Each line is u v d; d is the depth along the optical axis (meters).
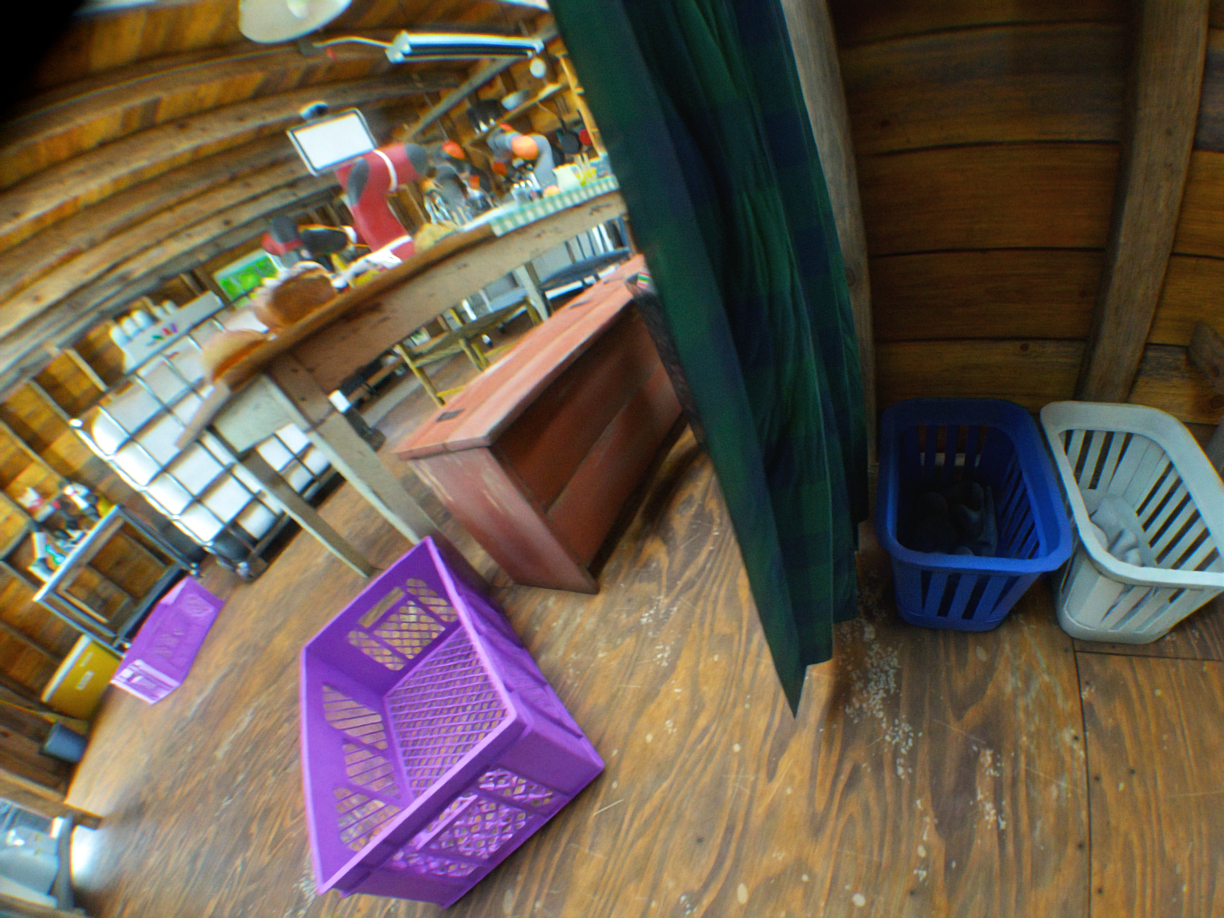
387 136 2.839
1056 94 0.351
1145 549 0.605
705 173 0.194
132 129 0.798
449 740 0.812
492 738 0.500
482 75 2.288
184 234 1.946
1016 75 0.354
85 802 1.099
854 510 0.656
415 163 0.990
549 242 1.139
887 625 0.725
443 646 1.006
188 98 0.907
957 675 0.631
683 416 1.392
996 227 0.526
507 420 0.669
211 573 2.316
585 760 0.661
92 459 1.999
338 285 0.705
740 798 0.611
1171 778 0.422
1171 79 0.252
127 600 2.152
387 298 0.745
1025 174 0.451
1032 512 0.580
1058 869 0.417
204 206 1.758
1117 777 0.455
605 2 0.114
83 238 0.982
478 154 2.991
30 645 1.546
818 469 0.346
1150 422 0.571
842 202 0.548
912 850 0.496
